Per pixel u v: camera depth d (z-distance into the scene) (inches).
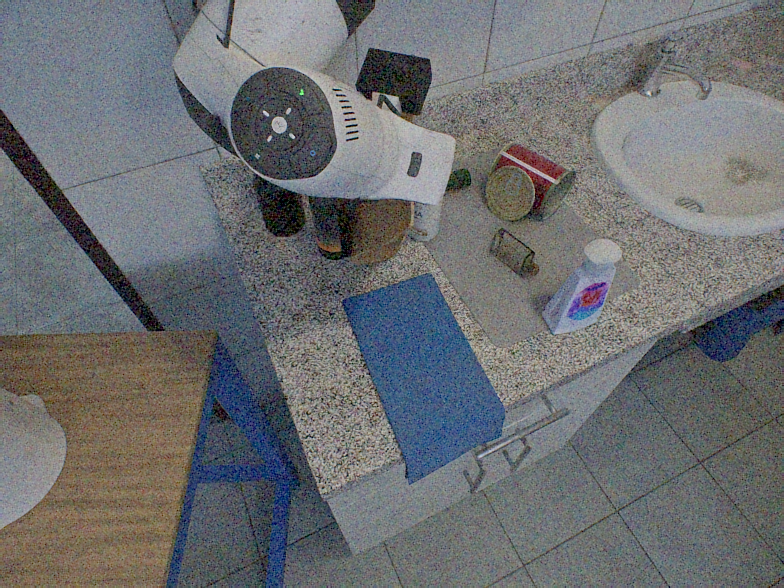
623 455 55.72
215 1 13.47
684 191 42.27
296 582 48.44
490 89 36.21
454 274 30.28
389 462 23.76
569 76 38.80
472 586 48.22
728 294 29.50
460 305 29.05
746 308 57.15
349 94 13.11
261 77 12.06
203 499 52.98
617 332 27.95
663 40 37.25
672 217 32.60
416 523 47.71
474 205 33.81
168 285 37.93
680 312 28.74
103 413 25.42
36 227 76.51
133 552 21.65
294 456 55.67
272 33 13.34
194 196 32.88
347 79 31.34
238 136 12.43
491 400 25.28
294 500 52.91
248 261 31.03
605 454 55.79
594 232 32.33
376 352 26.90
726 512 52.18
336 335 27.85
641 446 56.32
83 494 23.08
